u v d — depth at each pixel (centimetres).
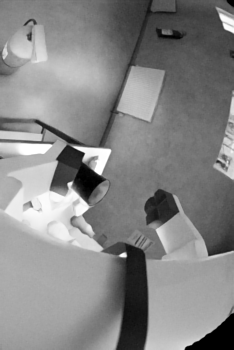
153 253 145.9
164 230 5.3
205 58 77.7
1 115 94.0
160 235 5.4
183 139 128.1
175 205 5.3
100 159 68.2
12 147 32.8
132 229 176.4
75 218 76.0
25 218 49.5
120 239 189.9
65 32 83.0
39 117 123.3
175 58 112.9
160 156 151.6
